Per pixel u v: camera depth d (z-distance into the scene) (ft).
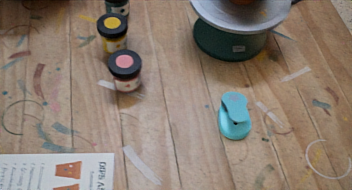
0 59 2.378
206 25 2.476
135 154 2.017
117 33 2.235
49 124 2.111
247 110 2.199
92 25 2.574
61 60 2.386
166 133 2.096
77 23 2.581
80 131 2.090
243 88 2.292
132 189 1.903
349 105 2.238
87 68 2.353
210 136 2.092
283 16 2.138
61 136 2.069
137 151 2.027
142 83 2.295
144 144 2.053
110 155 2.005
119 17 2.309
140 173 1.954
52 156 1.993
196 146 2.054
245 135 2.071
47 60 2.383
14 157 1.984
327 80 2.345
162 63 2.392
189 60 2.412
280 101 2.243
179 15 2.653
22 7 2.660
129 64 2.092
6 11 2.633
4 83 2.269
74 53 2.422
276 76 2.353
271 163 2.006
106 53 2.429
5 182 1.903
